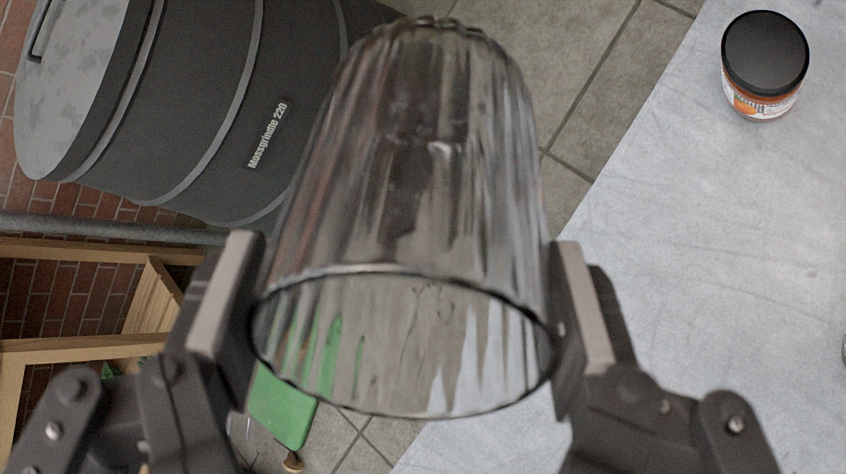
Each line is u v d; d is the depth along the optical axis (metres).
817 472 0.337
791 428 0.353
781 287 0.368
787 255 0.367
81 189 1.358
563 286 0.110
